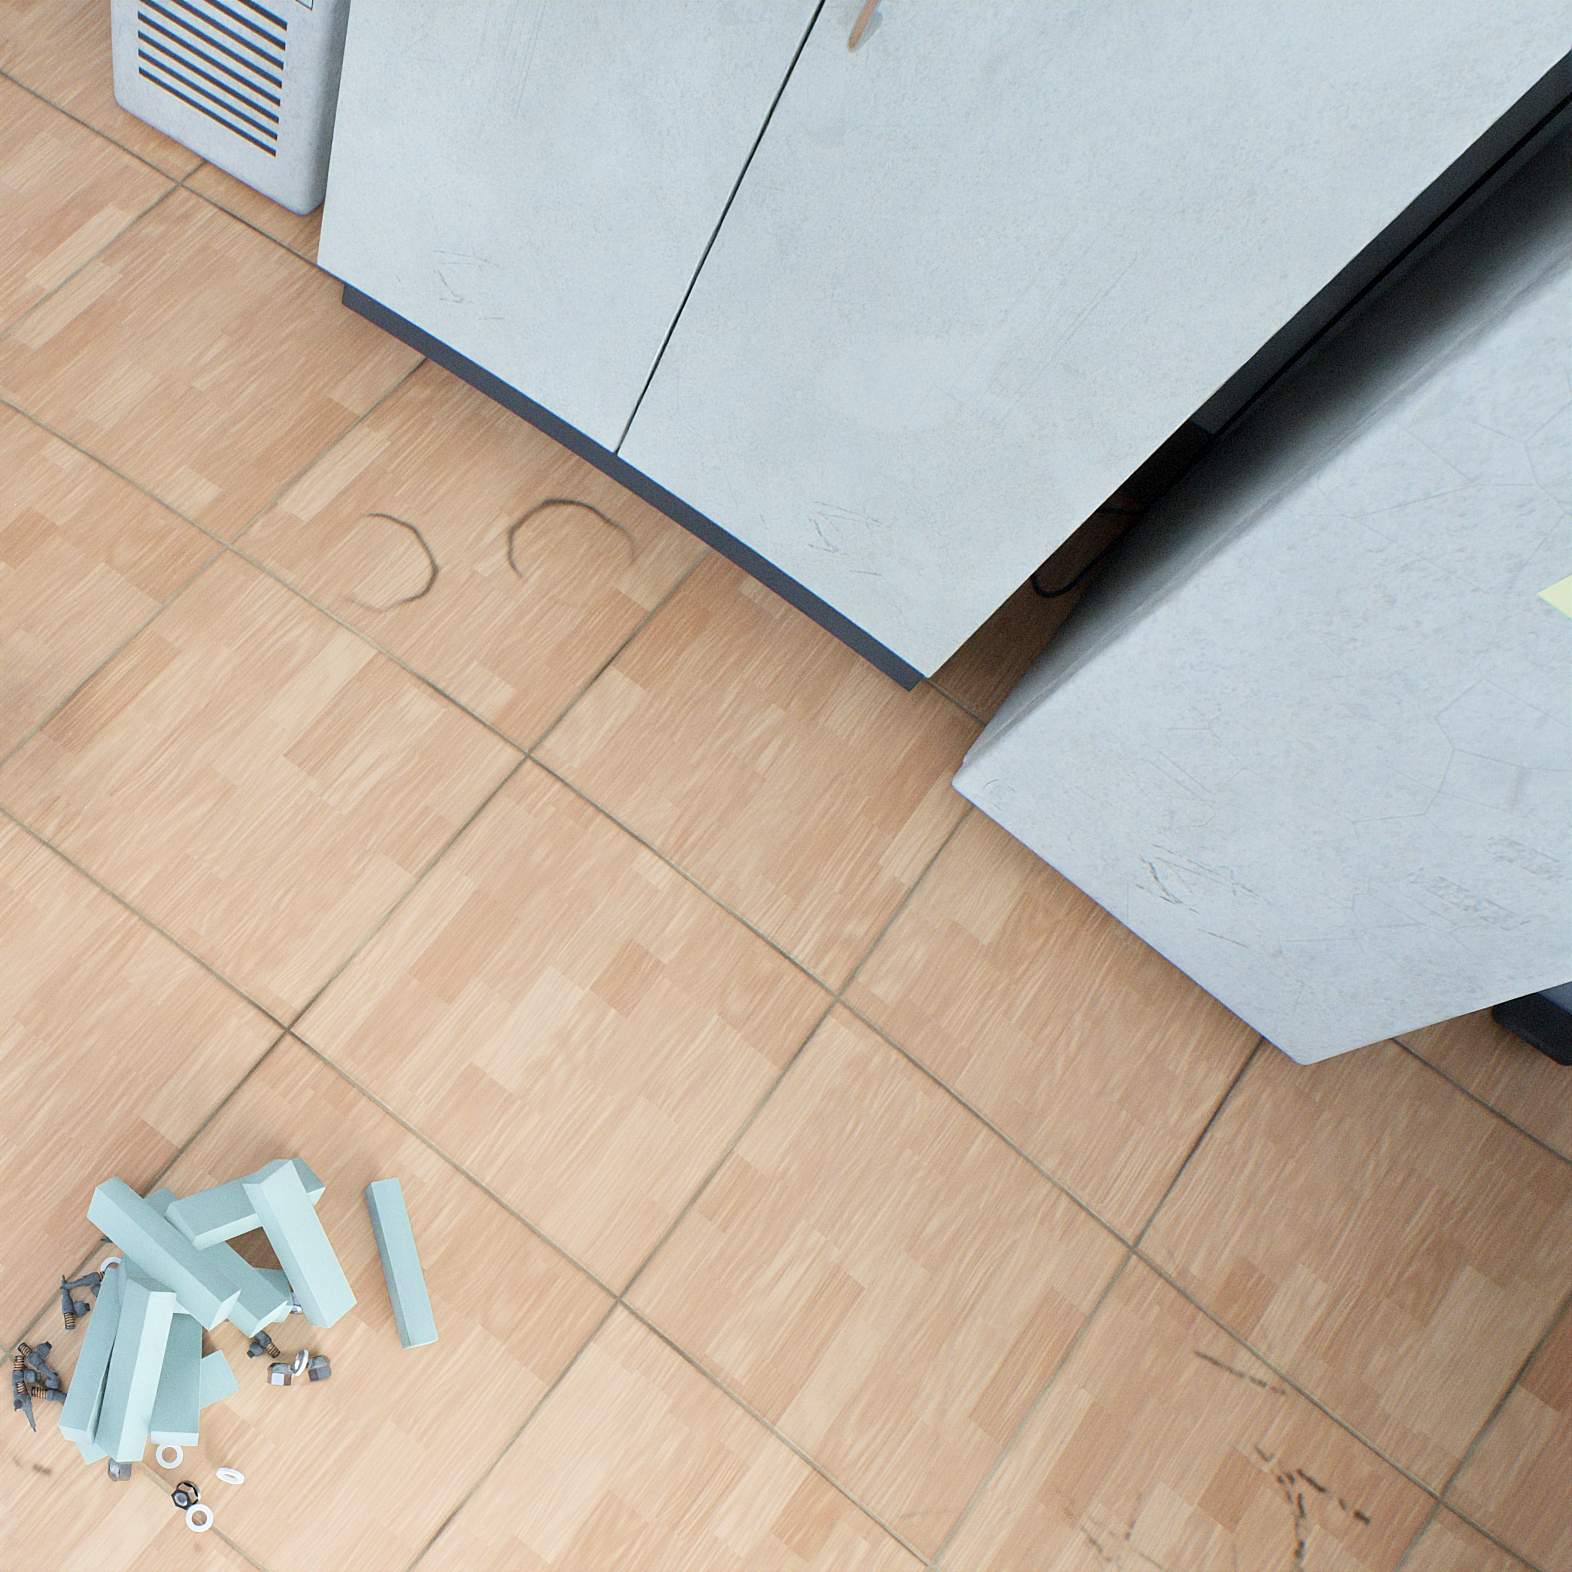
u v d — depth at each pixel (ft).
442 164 3.336
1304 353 3.359
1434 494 2.373
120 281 4.283
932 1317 3.628
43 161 4.390
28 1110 3.737
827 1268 3.654
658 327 3.317
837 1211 3.684
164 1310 3.266
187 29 3.921
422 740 3.943
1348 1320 3.622
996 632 4.035
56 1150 3.716
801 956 3.822
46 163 4.388
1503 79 2.035
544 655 4.001
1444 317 2.511
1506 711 2.569
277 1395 3.597
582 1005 3.791
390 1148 3.716
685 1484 3.550
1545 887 2.782
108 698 3.969
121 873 3.863
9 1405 3.593
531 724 3.956
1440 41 2.045
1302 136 2.212
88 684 3.978
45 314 4.256
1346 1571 3.490
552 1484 3.552
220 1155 3.713
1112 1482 3.540
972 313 2.754
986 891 3.865
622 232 3.158
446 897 3.850
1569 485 2.251
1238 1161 3.711
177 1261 3.302
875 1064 3.762
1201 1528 3.515
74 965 3.813
